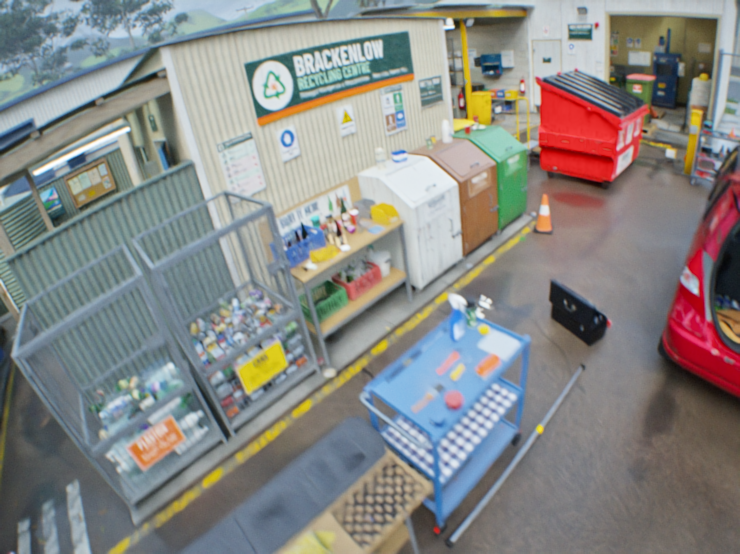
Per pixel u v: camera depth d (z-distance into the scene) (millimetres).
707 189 5237
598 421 2584
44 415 3784
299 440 3005
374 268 3830
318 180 4379
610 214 4987
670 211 4812
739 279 2279
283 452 2937
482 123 9784
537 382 2998
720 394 2440
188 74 3026
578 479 2290
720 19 5887
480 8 8176
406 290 4355
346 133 4378
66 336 2996
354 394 3289
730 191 2073
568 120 5549
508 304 3836
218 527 1690
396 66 4500
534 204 5582
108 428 2808
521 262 4392
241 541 1619
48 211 6587
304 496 1773
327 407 3228
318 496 1764
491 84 11408
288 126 3890
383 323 3969
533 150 7279
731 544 1659
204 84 3153
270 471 2815
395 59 4451
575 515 2115
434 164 4119
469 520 2230
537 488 2320
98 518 2634
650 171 6098
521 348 2064
